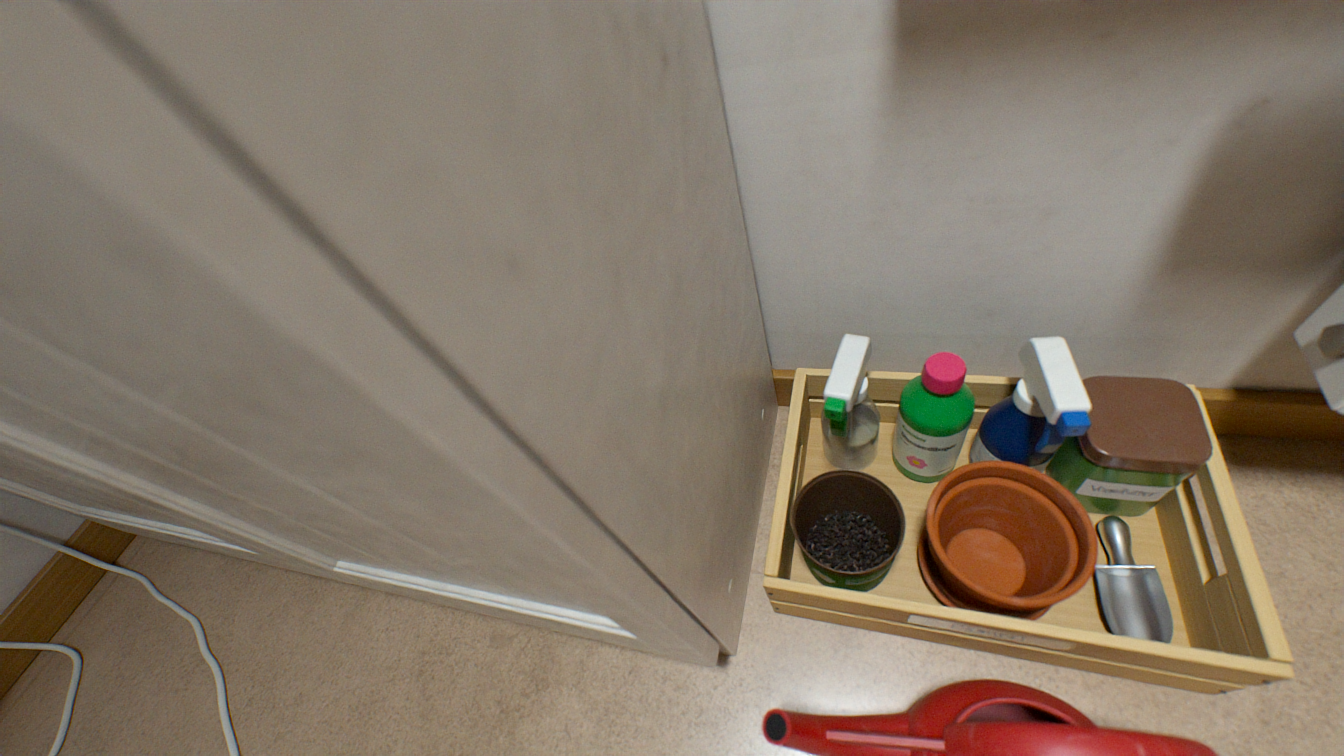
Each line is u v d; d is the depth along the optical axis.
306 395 0.128
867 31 0.313
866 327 0.520
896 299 0.481
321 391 0.124
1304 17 0.266
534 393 0.174
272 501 0.305
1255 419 0.485
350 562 0.468
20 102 0.068
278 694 0.578
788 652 0.489
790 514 0.511
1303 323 0.374
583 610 0.388
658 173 0.260
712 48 0.340
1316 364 0.360
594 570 0.224
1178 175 0.340
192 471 0.285
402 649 0.576
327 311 0.108
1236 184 0.337
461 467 0.148
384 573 0.459
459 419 0.144
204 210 0.087
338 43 0.106
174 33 0.081
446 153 0.133
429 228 0.130
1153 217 0.366
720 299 0.377
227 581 0.684
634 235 0.239
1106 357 0.482
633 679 0.505
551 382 0.183
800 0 0.308
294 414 0.142
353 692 0.560
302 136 0.100
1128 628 0.425
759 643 0.499
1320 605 0.422
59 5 0.071
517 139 0.159
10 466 0.448
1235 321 0.420
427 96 0.127
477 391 0.151
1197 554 0.417
